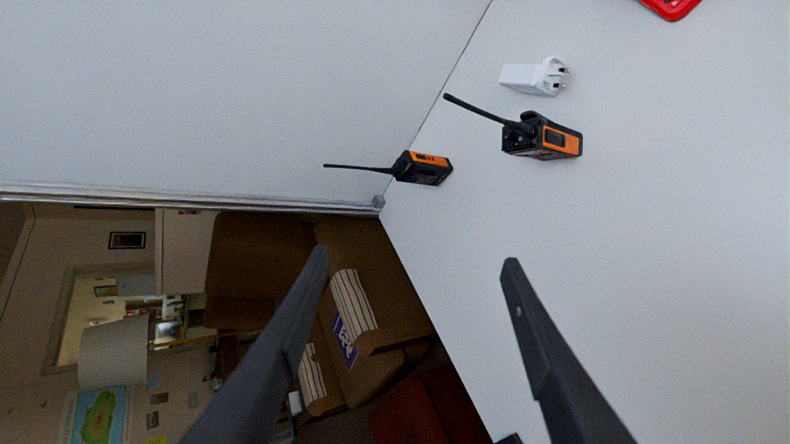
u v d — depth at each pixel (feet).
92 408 9.217
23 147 1.659
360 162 2.661
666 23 1.347
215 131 1.999
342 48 1.937
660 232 1.352
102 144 1.799
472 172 2.189
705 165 1.242
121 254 12.720
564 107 1.691
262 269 5.498
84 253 12.139
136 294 14.227
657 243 1.360
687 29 1.291
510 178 1.948
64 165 1.799
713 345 1.213
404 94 2.347
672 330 1.313
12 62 1.412
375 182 2.906
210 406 0.215
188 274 6.002
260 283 5.744
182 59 1.658
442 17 2.039
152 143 1.902
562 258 1.685
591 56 1.586
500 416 1.970
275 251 4.655
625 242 1.455
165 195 2.106
